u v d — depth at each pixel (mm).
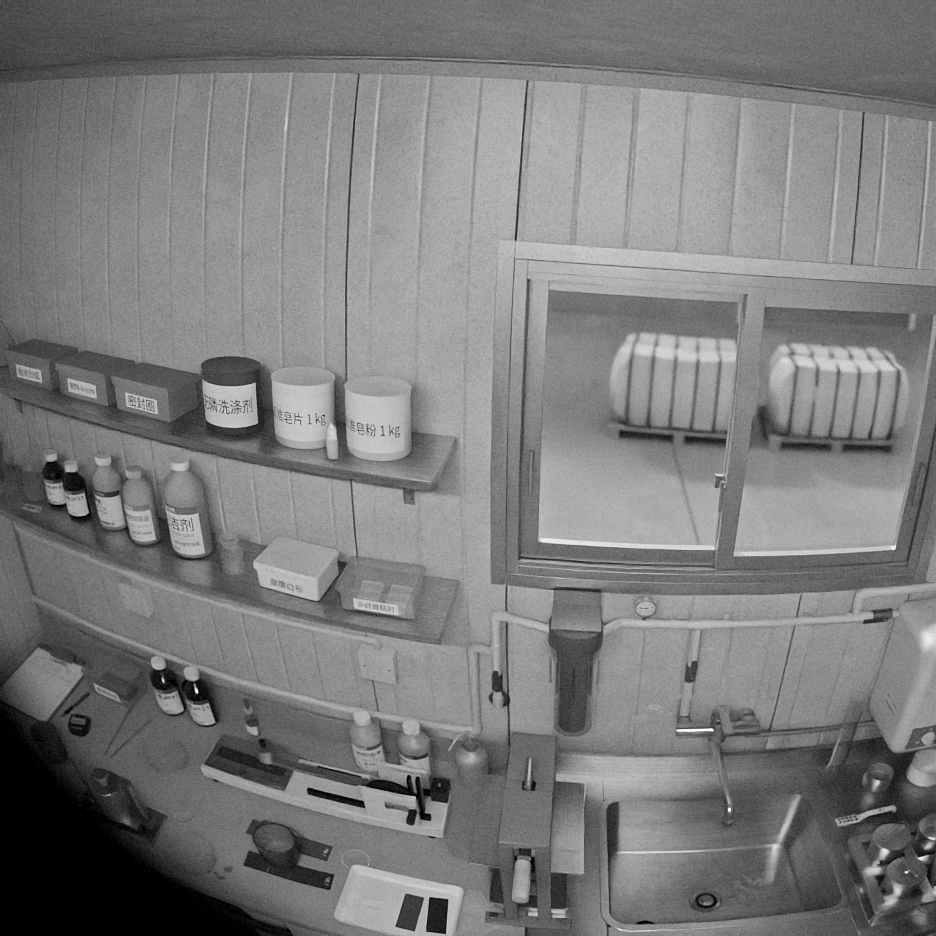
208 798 978
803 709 1413
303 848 936
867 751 1402
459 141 1265
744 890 1146
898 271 1327
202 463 1285
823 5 689
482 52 1153
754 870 1216
